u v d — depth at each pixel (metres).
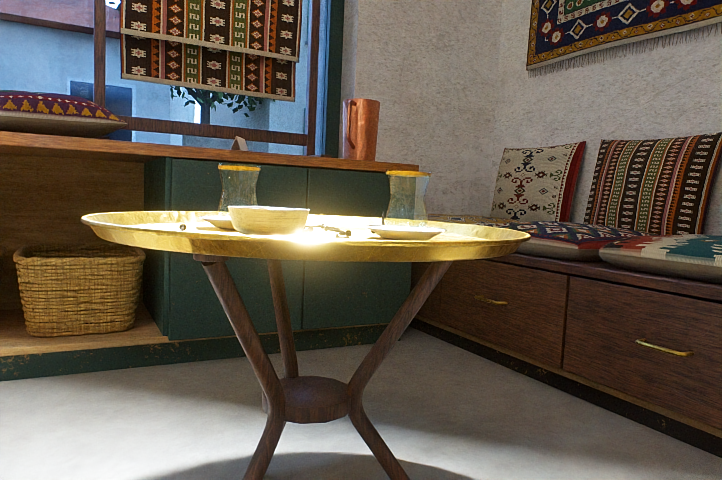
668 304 1.070
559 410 1.234
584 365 1.246
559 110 2.074
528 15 2.214
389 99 2.133
